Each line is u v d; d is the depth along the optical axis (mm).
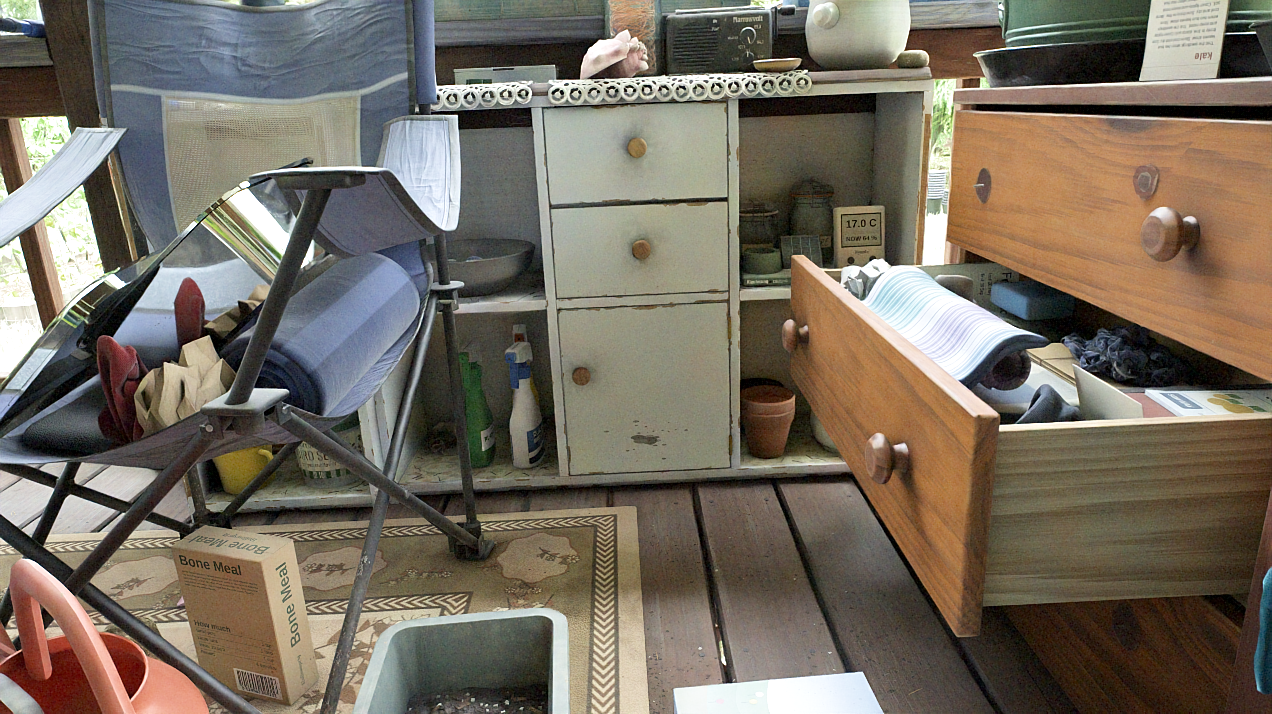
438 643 842
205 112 1108
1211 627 673
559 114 1259
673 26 1319
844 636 1045
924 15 1426
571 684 969
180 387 790
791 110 1501
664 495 1438
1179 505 623
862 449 865
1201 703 689
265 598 908
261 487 1438
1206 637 679
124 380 825
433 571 1218
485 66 1464
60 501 1038
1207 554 637
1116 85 760
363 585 925
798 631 1058
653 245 1324
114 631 995
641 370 1386
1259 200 601
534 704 825
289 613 939
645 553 1256
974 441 580
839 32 1274
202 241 843
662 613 1107
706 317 1362
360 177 628
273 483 1461
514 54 1459
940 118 16893
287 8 1133
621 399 1401
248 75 1121
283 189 622
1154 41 788
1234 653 647
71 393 1030
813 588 1157
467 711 811
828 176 1539
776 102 1496
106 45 1108
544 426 1668
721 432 1424
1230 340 636
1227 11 716
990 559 633
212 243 844
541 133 1266
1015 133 969
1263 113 1071
